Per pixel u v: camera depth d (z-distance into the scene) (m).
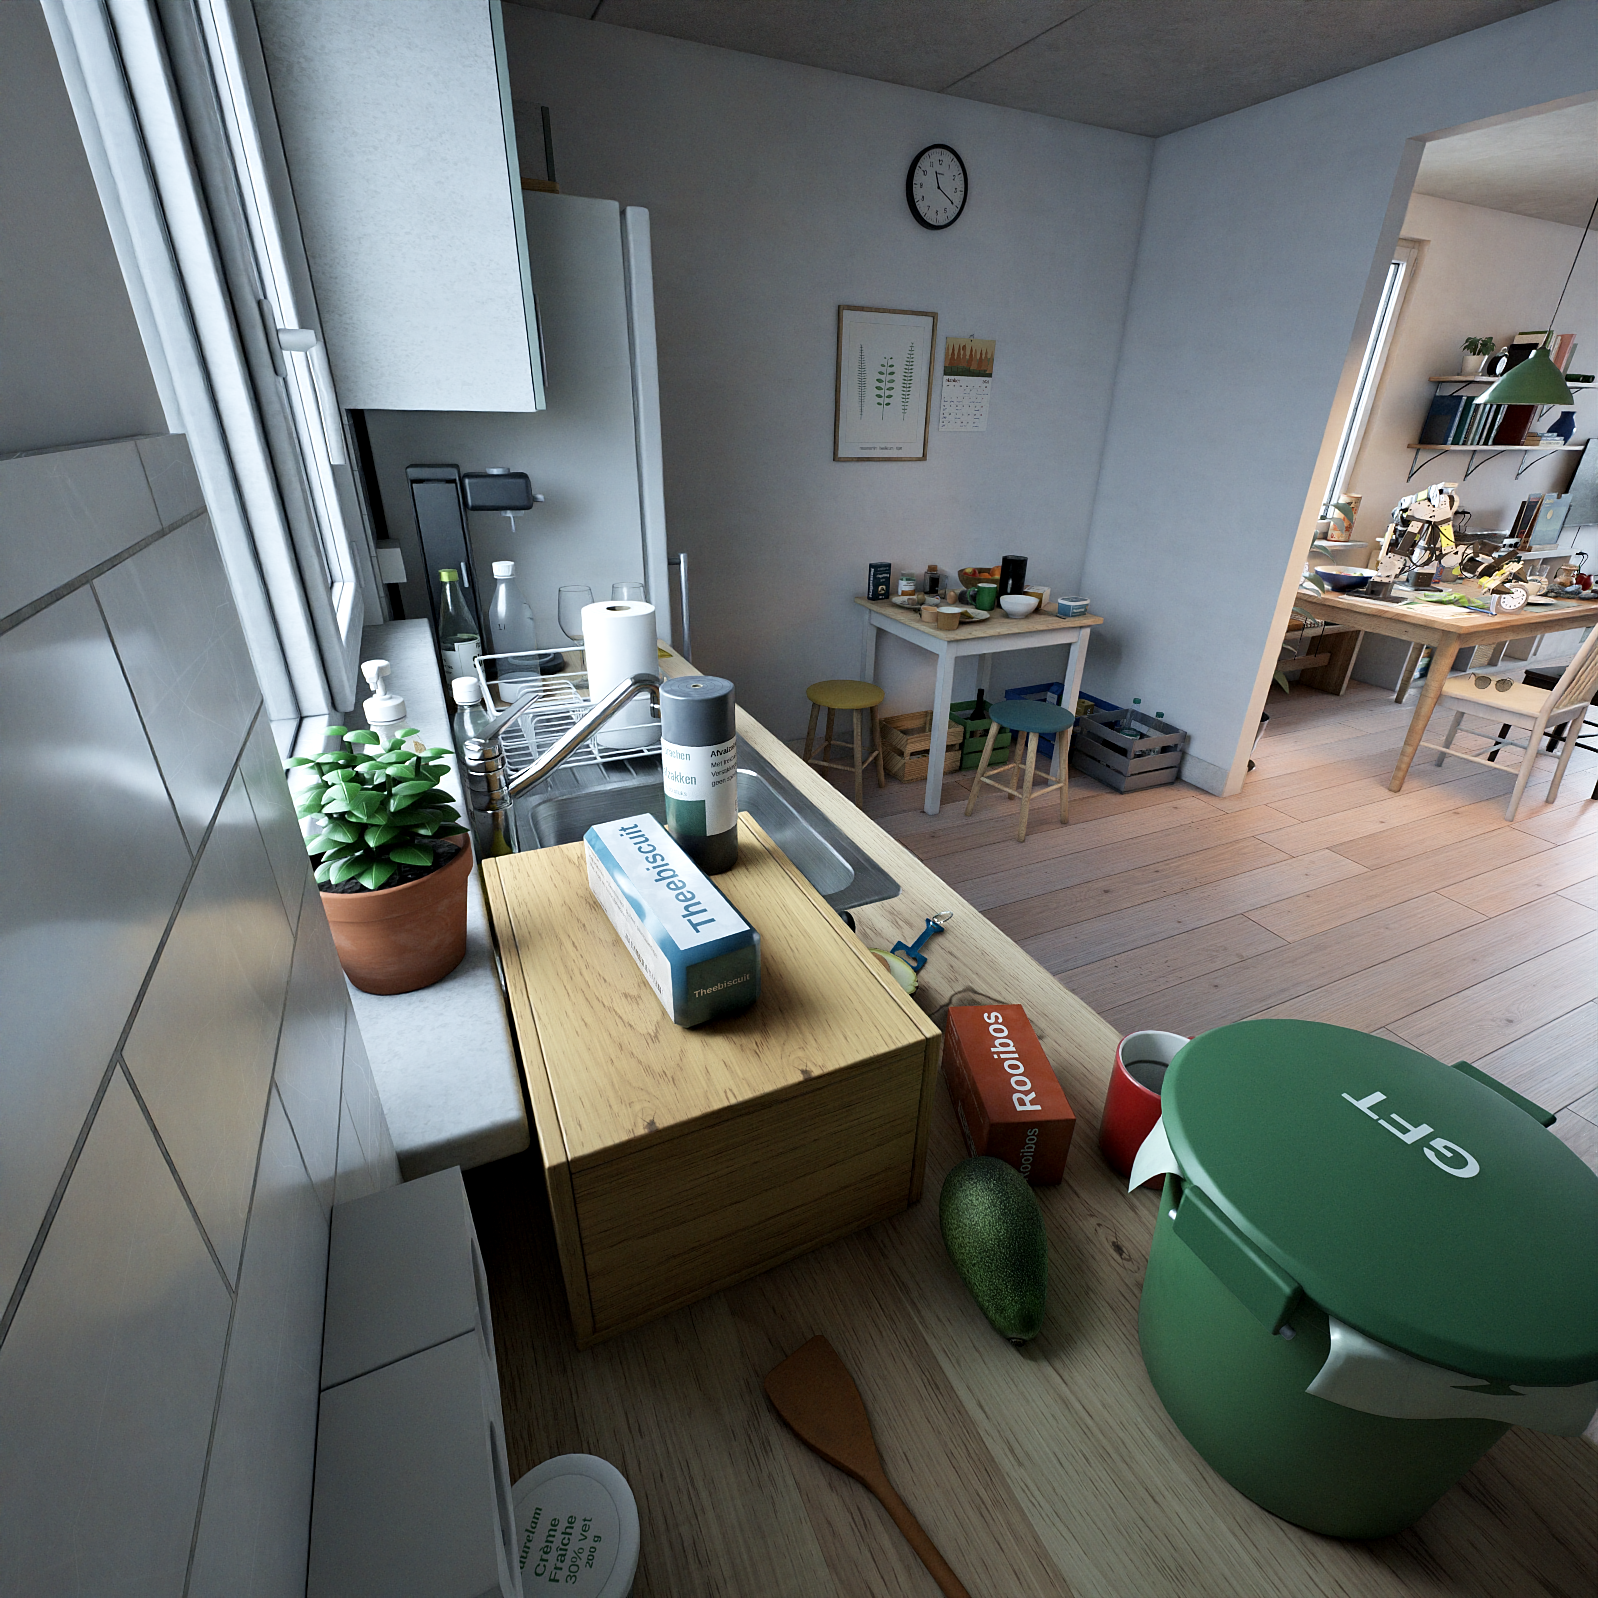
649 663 1.314
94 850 0.156
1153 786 3.490
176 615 0.235
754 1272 0.550
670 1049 0.512
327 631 0.930
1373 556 4.804
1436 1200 0.382
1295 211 2.763
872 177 2.798
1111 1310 0.536
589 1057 0.505
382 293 1.348
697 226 2.632
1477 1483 0.453
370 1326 0.247
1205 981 2.301
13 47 0.221
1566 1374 0.322
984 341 3.215
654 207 2.559
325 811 0.505
